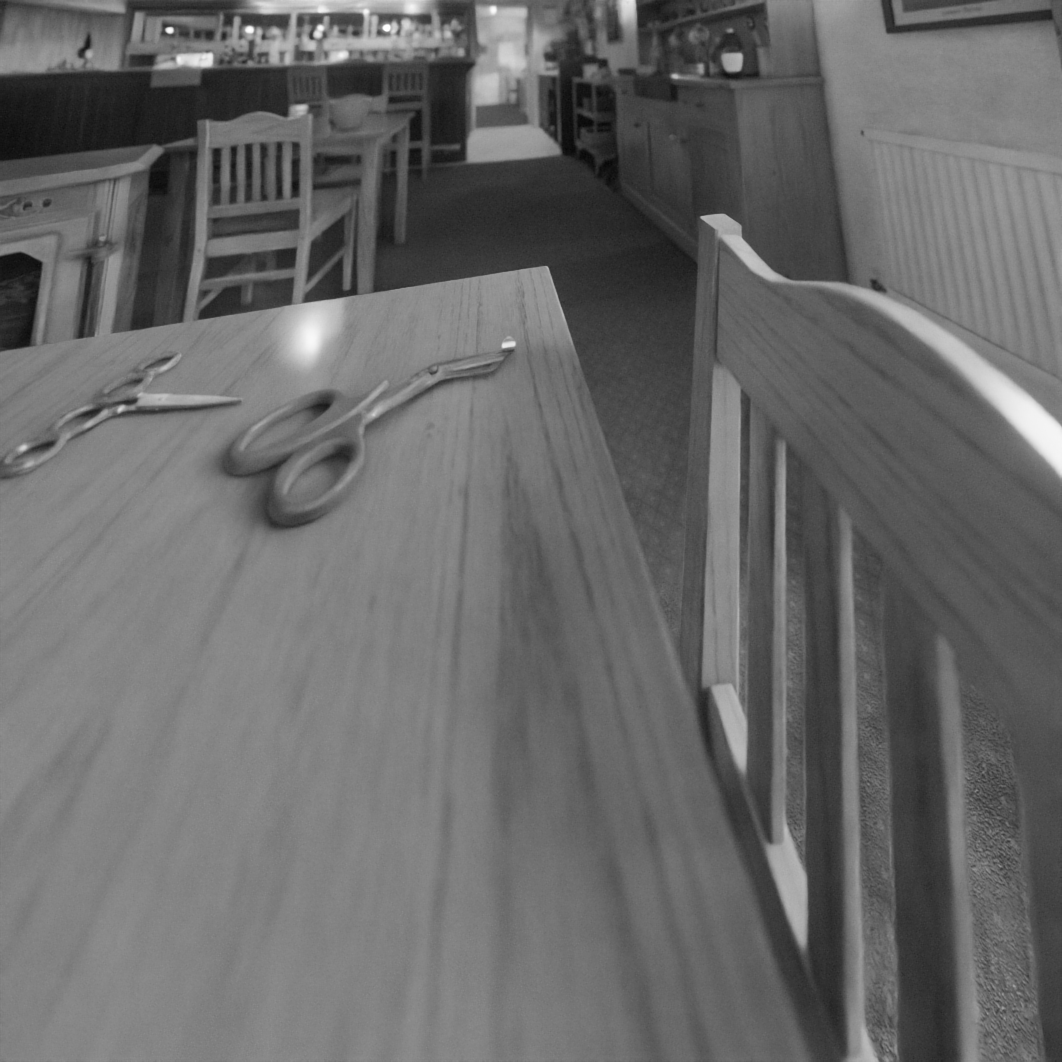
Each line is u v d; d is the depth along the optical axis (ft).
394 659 0.534
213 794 0.438
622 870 0.389
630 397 3.739
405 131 7.481
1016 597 0.454
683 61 8.750
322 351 1.133
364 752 0.462
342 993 0.341
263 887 0.387
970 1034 0.469
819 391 0.733
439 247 7.042
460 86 13.857
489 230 7.703
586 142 13.037
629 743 0.462
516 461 0.797
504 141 16.968
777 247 4.981
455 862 0.396
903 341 0.605
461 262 6.466
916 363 0.584
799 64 5.494
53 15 15.806
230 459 0.796
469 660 0.531
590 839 0.405
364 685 0.513
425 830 0.413
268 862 0.399
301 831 0.415
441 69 13.788
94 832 0.419
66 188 3.022
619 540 0.658
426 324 1.237
